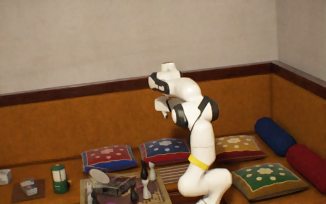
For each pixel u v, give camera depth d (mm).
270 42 3970
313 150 3281
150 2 3733
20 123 3687
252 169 3055
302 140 3451
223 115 3940
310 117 3267
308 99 3267
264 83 3932
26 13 3601
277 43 3979
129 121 3824
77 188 3288
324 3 3074
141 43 3801
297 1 3478
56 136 3758
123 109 3792
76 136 3785
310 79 3261
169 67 2583
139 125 3845
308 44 3400
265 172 2980
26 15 3605
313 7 3238
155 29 3791
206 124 2132
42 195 3208
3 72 3682
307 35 3396
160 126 3876
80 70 3776
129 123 3828
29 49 3672
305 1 3347
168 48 3846
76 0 3639
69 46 3716
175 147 3580
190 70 3886
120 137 3845
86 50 3745
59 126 3743
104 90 3753
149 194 2692
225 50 3925
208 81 3867
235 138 3622
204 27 3850
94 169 2696
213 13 3834
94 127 3791
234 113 3952
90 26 3705
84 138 3799
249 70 3900
